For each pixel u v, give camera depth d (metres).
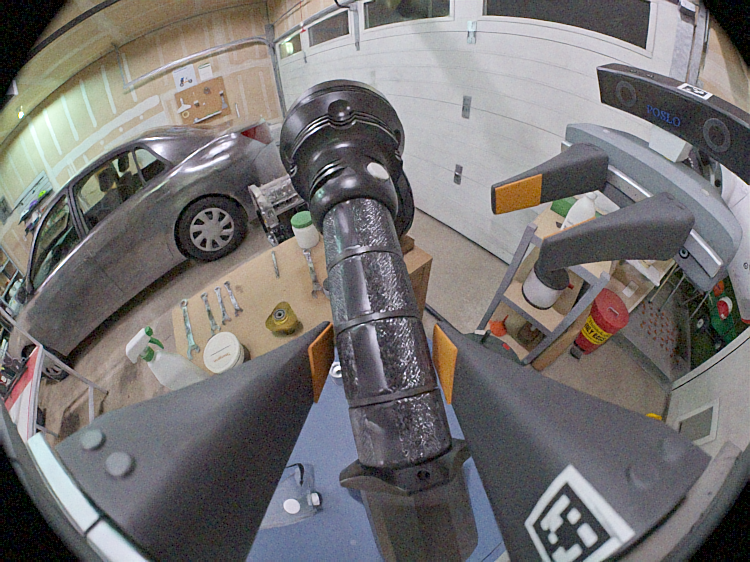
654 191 0.071
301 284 0.742
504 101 1.094
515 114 1.095
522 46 0.779
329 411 0.338
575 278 1.053
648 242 0.064
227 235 1.932
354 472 0.062
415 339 0.080
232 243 1.958
